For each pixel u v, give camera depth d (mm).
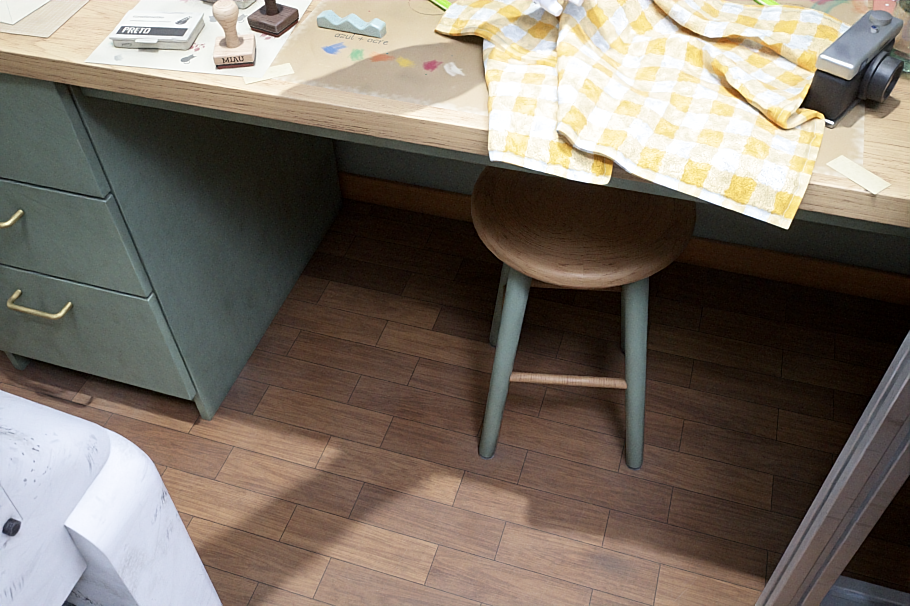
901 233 801
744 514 1344
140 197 1171
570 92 783
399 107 837
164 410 1522
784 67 854
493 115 797
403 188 1827
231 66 894
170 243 1265
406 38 925
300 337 1629
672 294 1673
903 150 764
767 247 1650
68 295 1306
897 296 1622
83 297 1296
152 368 1389
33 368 1599
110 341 1369
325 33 939
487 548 1319
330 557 1318
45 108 1010
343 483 1407
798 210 818
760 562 1289
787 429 1450
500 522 1349
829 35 876
